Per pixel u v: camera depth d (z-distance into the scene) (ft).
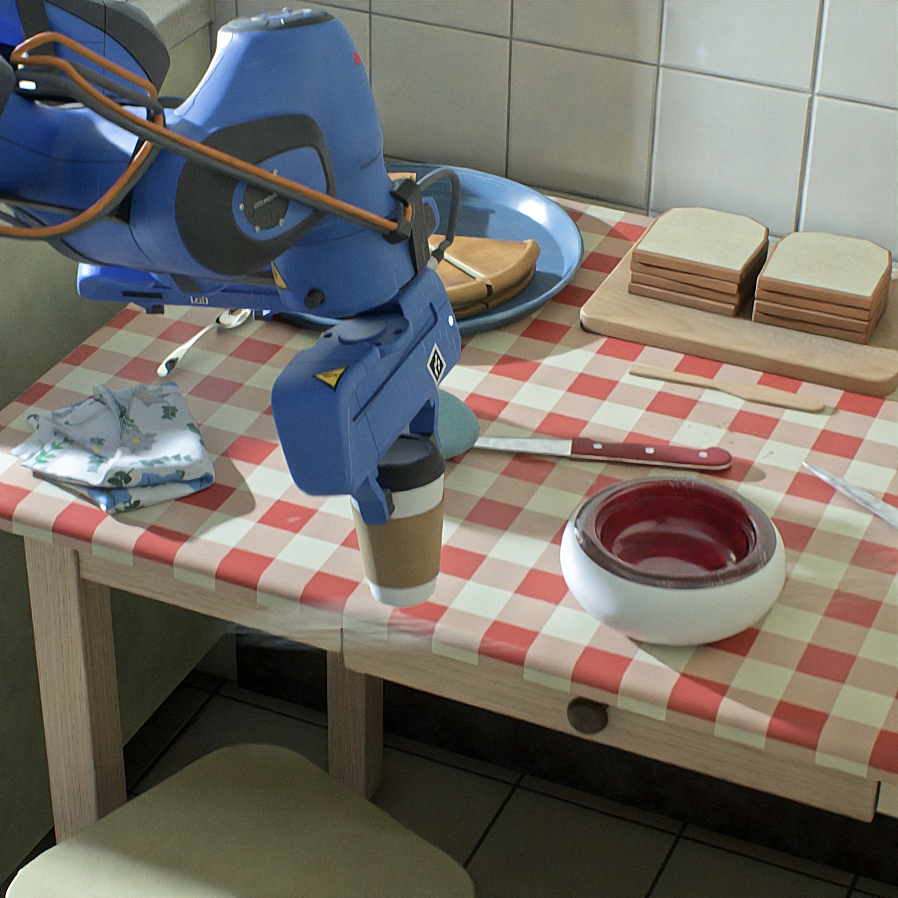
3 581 6.967
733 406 5.937
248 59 4.172
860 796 5.066
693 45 6.681
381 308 4.665
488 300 6.353
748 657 5.010
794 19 6.506
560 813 8.256
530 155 7.108
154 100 4.037
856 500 5.537
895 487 5.614
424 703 8.477
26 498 5.509
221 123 4.094
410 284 4.693
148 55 5.298
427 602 5.166
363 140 4.302
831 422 5.875
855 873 8.002
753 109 6.704
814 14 6.473
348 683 7.992
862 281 6.125
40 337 6.827
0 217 5.202
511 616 5.125
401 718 8.568
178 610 8.191
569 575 5.040
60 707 6.053
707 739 5.171
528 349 6.182
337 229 4.331
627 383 6.032
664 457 5.658
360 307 4.445
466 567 5.287
